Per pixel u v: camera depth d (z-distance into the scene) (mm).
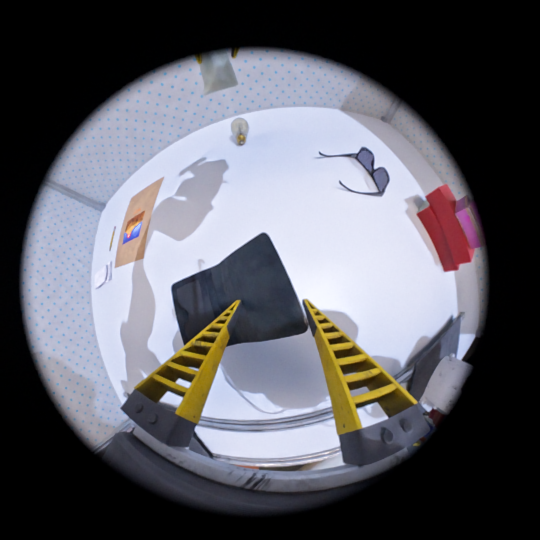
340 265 176
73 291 223
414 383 95
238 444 170
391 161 155
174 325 213
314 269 182
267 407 173
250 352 188
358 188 175
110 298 268
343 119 187
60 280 164
